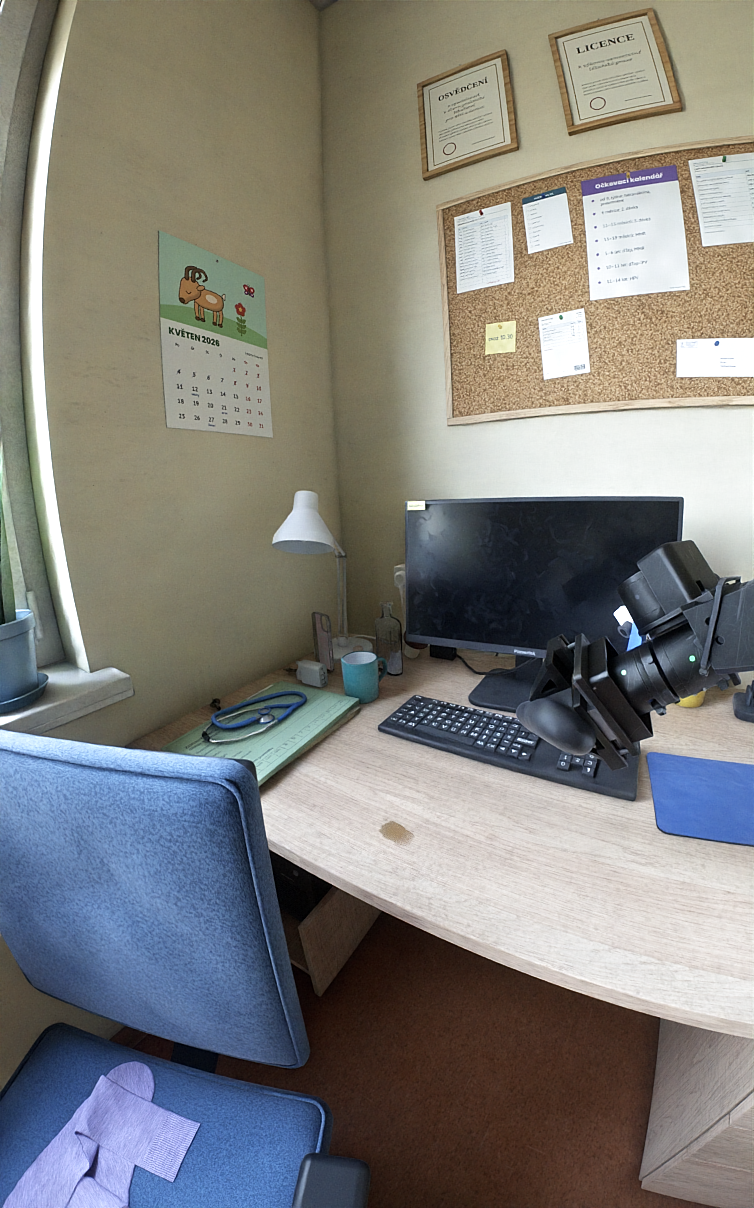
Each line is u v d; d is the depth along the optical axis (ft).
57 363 1.860
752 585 0.742
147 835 0.973
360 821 1.717
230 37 2.129
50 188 1.571
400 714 2.504
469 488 3.434
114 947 1.103
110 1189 0.738
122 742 2.395
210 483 2.845
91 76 1.490
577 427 2.877
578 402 2.797
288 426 3.456
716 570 2.588
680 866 1.295
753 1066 0.952
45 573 2.278
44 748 1.031
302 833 1.653
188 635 2.796
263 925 1.018
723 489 2.455
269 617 3.472
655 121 1.957
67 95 1.435
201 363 2.637
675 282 2.244
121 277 2.055
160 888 1.006
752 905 1.062
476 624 2.781
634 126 2.040
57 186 1.597
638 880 1.275
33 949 1.167
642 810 1.615
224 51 2.137
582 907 1.210
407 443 3.634
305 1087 2.064
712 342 2.234
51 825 1.036
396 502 3.831
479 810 1.741
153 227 2.143
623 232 2.310
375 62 2.755
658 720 2.303
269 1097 1.215
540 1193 1.328
